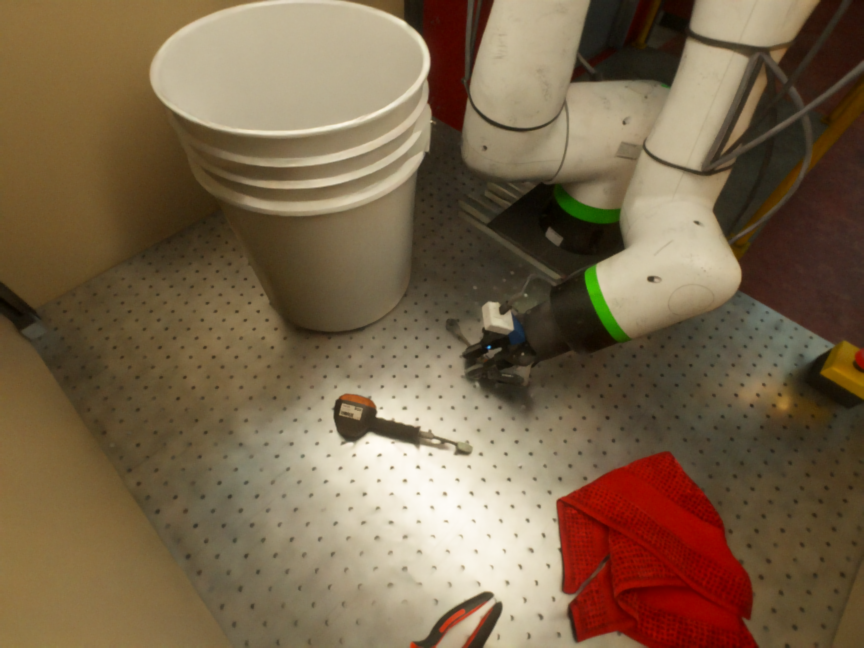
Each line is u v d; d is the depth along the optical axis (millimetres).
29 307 713
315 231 523
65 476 444
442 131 1043
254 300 756
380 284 662
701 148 479
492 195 903
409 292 776
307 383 673
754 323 761
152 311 742
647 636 506
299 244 540
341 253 565
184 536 552
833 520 586
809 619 523
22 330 679
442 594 526
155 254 806
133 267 788
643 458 607
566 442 639
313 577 532
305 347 708
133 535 482
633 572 512
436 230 862
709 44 428
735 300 788
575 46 482
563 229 761
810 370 713
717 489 604
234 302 752
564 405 666
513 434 639
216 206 866
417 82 460
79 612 302
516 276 803
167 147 731
